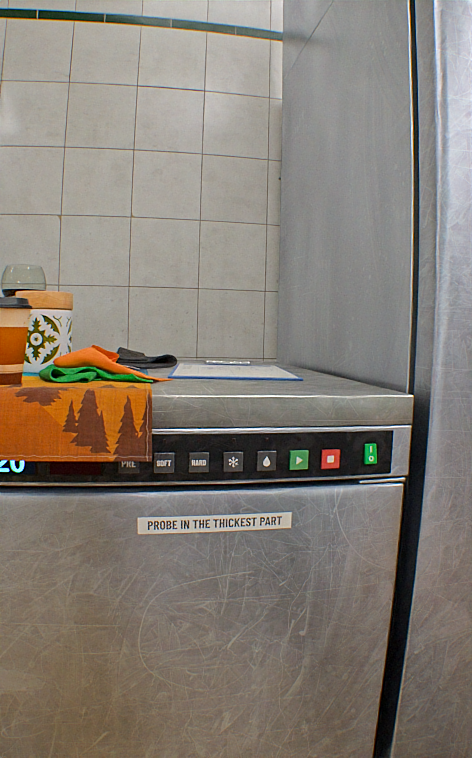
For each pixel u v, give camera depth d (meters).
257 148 1.496
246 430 0.651
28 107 1.360
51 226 1.405
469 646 0.755
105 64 1.390
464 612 0.744
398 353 0.788
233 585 0.666
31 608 0.618
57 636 0.627
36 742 0.633
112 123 1.410
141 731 0.661
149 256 1.465
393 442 0.692
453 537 0.726
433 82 0.667
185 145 1.456
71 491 0.624
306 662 0.698
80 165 1.405
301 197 1.270
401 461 0.697
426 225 0.706
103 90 1.396
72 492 0.622
